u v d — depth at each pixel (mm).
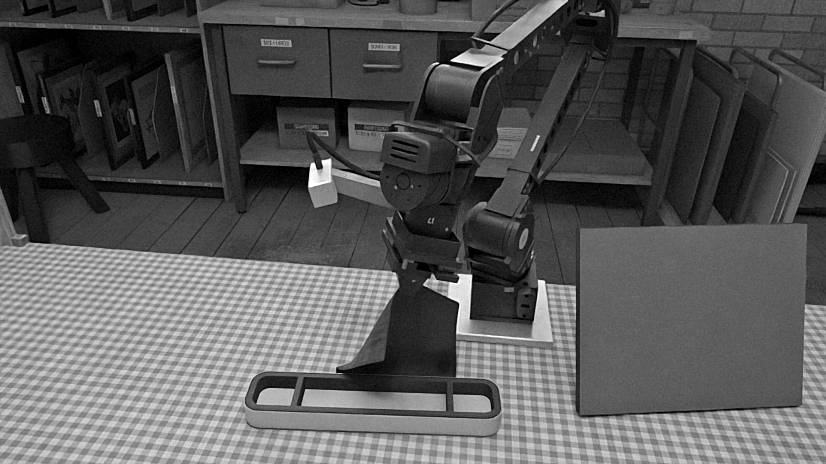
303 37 2329
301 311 957
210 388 807
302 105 2694
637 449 728
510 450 724
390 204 662
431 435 742
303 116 2687
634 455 720
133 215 2733
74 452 712
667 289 763
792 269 773
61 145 2400
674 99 2319
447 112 633
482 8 2220
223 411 771
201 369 838
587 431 751
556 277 2339
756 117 2467
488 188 3039
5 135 2338
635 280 759
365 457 712
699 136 2466
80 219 2694
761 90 2759
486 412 733
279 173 3162
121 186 2915
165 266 1066
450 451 721
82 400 784
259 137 2893
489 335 889
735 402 779
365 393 787
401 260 669
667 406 773
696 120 2507
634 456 718
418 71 2348
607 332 761
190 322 929
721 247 764
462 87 614
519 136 2672
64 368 836
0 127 2415
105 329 911
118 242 2523
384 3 2550
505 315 913
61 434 735
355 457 711
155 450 716
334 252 2478
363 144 2752
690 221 2606
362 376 784
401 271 666
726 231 764
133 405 778
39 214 2401
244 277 1039
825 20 2785
